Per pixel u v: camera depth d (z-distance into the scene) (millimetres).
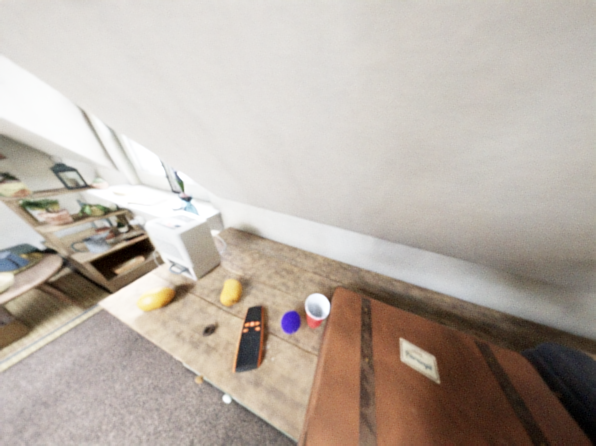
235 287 533
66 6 180
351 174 306
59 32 215
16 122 759
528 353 421
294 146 282
